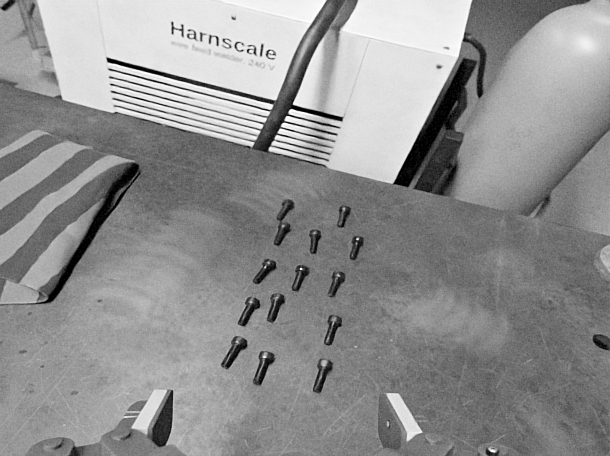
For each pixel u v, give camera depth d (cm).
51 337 36.7
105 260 42.0
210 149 54.0
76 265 41.3
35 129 52.3
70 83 79.9
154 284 41.0
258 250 45.0
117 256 42.5
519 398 38.3
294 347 38.7
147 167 50.6
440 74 63.7
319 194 51.3
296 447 33.6
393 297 43.3
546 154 76.0
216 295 41.1
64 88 81.0
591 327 44.0
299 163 54.3
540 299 45.4
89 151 48.7
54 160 47.6
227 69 70.7
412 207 51.8
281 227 46.4
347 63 65.6
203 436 33.3
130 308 39.2
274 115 61.3
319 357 38.4
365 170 78.7
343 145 76.0
